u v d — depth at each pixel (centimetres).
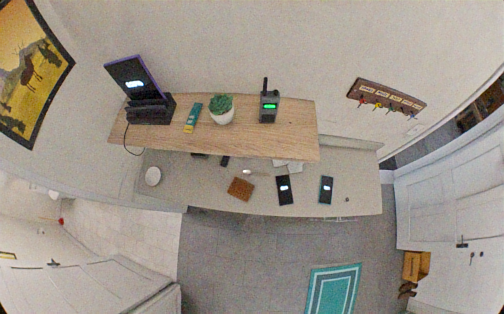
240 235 151.5
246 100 57.8
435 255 92.0
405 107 46.6
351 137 80.0
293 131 53.2
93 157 49.0
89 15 20.6
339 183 80.1
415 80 35.0
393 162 176.5
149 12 27.3
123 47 36.2
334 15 26.9
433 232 85.1
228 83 54.7
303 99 58.1
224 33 36.0
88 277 62.6
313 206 76.2
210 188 79.8
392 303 103.4
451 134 198.5
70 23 18.9
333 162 84.3
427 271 92.1
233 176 82.0
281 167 83.6
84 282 53.6
